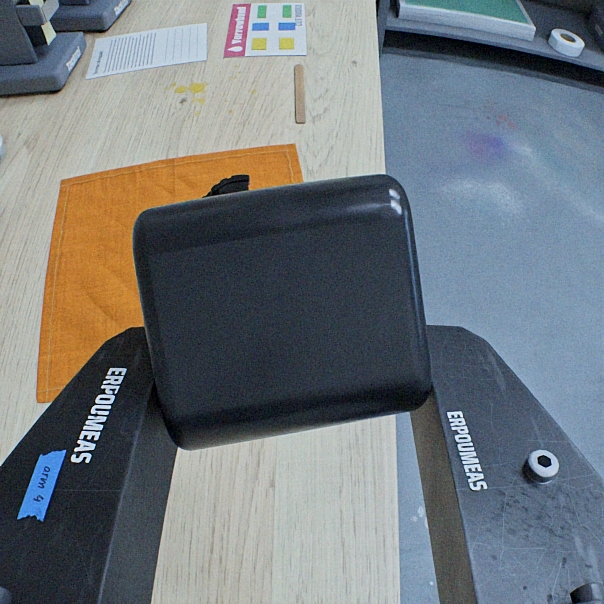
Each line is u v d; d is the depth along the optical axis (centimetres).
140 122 49.7
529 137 191.6
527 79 211.5
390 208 9.7
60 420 9.7
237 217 9.4
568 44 193.8
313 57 57.2
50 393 36.3
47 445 9.2
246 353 9.7
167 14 60.1
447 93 197.5
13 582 7.1
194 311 9.4
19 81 48.6
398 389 10.4
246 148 48.9
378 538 35.1
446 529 9.7
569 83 216.1
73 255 41.7
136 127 49.3
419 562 120.9
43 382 36.6
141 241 9.1
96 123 49.2
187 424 9.8
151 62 54.5
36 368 37.2
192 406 9.7
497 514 8.8
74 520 8.1
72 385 10.4
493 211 170.7
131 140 48.4
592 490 9.2
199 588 32.3
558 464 9.3
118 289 40.7
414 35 216.6
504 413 10.6
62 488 8.6
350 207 9.6
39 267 41.0
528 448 9.9
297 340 9.9
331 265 9.7
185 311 9.4
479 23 193.4
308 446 37.3
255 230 9.4
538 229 169.9
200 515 34.3
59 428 9.6
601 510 8.9
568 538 8.5
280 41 57.9
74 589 7.2
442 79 201.8
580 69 224.6
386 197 9.8
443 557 9.9
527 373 145.7
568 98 209.6
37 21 44.6
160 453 11.0
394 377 10.3
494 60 215.1
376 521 35.6
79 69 53.5
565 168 186.3
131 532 8.9
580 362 149.4
